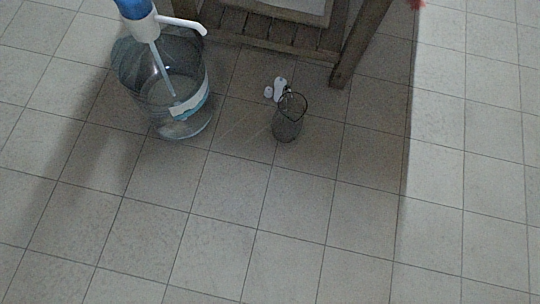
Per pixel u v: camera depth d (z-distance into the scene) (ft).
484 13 4.851
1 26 4.318
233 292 3.382
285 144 3.966
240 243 3.551
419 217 3.752
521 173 4.007
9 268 3.342
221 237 3.561
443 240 3.677
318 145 3.985
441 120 4.196
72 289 3.309
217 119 4.029
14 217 3.513
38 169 3.702
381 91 4.292
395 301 3.434
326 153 3.956
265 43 3.795
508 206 3.854
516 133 4.192
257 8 3.724
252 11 3.763
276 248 3.553
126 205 3.621
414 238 3.668
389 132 4.097
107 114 3.974
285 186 3.791
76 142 3.834
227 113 4.064
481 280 3.552
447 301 3.461
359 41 3.343
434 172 3.949
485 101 4.330
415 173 3.931
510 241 3.714
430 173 3.942
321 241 3.603
